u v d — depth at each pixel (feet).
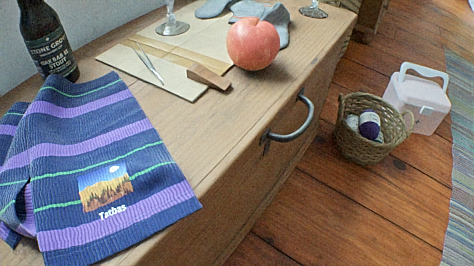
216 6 1.853
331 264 2.059
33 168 0.879
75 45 1.865
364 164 2.740
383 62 4.238
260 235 2.327
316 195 2.567
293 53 1.450
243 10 1.787
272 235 2.317
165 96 1.234
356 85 3.782
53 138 1.001
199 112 1.145
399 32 5.170
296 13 1.862
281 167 2.207
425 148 2.838
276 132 1.476
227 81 1.238
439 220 2.144
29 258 0.709
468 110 3.245
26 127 0.986
